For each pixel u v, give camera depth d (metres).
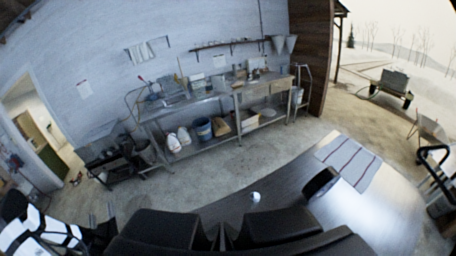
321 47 1.575
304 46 1.852
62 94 1.042
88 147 1.104
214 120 2.000
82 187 1.534
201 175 1.615
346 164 0.475
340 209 0.335
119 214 1.188
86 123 1.391
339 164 0.487
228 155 1.837
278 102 2.740
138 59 1.225
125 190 1.497
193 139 1.901
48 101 0.945
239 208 0.443
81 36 0.879
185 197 1.375
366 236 0.220
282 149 1.750
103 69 1.221
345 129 1.791
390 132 1.417
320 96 1.983
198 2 1.284
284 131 2.057
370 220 0.253
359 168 0.434
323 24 1.343
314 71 1.900
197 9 1.333
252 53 1.960
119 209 1.246
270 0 1.553
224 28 1.600
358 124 1.809
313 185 0.342
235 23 1.610
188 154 1.654
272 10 1.661
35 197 1.092
